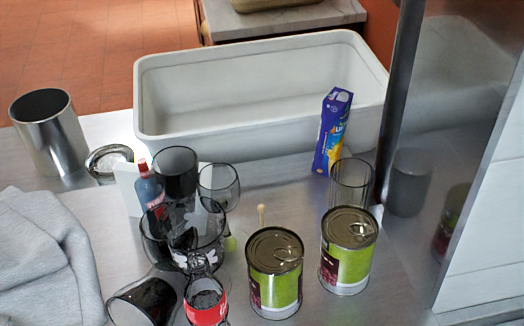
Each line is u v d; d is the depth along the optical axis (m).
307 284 0.680
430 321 0.631
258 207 0.647
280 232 0.616
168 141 0.805
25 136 0.872
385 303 0.653
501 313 0.657
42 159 0.907
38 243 0.726
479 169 0.462
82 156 0.950
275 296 0.599
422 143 0.568
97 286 0.679
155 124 1.011
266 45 1.038
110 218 0.787
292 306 0.629
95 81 2.832
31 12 3.581
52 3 3.687
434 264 0.589
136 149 0.995
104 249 0.740
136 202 0.758
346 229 0.617
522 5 0.365
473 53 0.437
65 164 0.926
